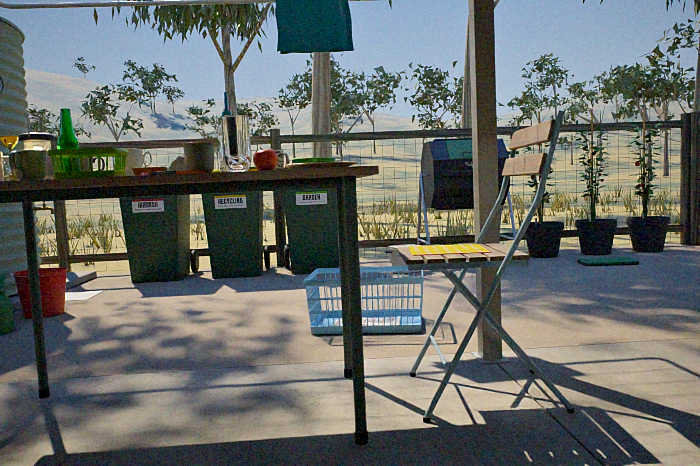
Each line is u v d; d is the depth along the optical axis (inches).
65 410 73.83
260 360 91.85
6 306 118.41
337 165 60.11
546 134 63.57
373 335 104.04
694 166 206.76
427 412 65.16
